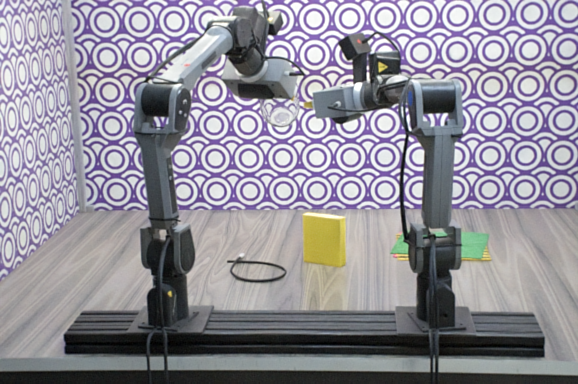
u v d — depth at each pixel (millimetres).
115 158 2789
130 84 2736
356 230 2557
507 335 1732
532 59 2643
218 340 1772
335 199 2771
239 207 2797
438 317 1701
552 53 2636
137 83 2734
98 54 2723
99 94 2749
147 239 1790
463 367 1738
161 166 1722
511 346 1742
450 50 2652
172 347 1781
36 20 2476
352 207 2773
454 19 2633
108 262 2337
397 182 2747
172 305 1778
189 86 1781
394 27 2648
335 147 2736
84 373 1802
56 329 1923
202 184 2788
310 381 1775
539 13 2615
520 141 2696
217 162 2770
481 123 2692
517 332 1753
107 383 1804
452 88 1691
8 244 2271
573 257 2296
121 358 1780
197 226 2632
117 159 2789
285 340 1763
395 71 2018
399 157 2730
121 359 1780
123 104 2750
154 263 1786
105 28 2704
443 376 1755
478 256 2294
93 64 2730
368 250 2380
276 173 2766
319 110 2072
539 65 2646
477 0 2617
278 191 2778
